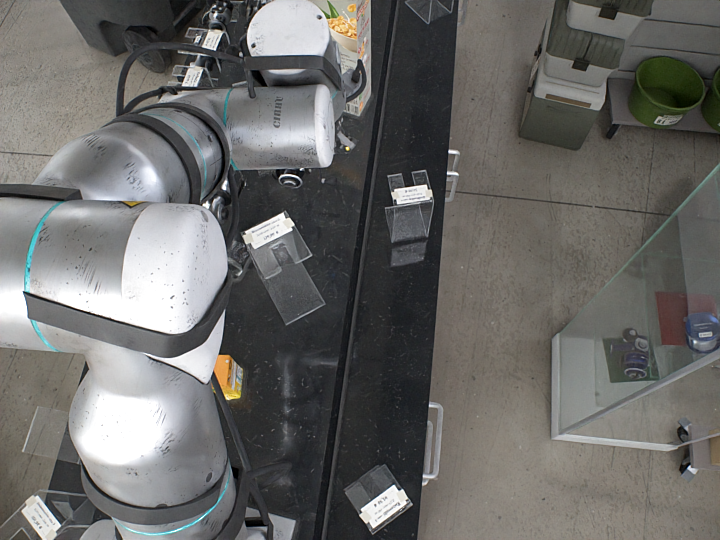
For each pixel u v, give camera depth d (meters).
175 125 0.507
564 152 2.446
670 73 2.333
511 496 1.888
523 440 1.962
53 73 2.703
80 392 0.384
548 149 2.454
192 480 0.403
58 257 0.314
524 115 2.400
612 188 2.369
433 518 1.866
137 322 0.316
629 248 2.253
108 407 0.361
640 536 1.823
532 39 2.721
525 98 2.571
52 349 0.345
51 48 2.774
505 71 2.638
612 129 2.407
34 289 0.314
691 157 2.428
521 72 2.635
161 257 0.312
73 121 2.574
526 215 2.322
